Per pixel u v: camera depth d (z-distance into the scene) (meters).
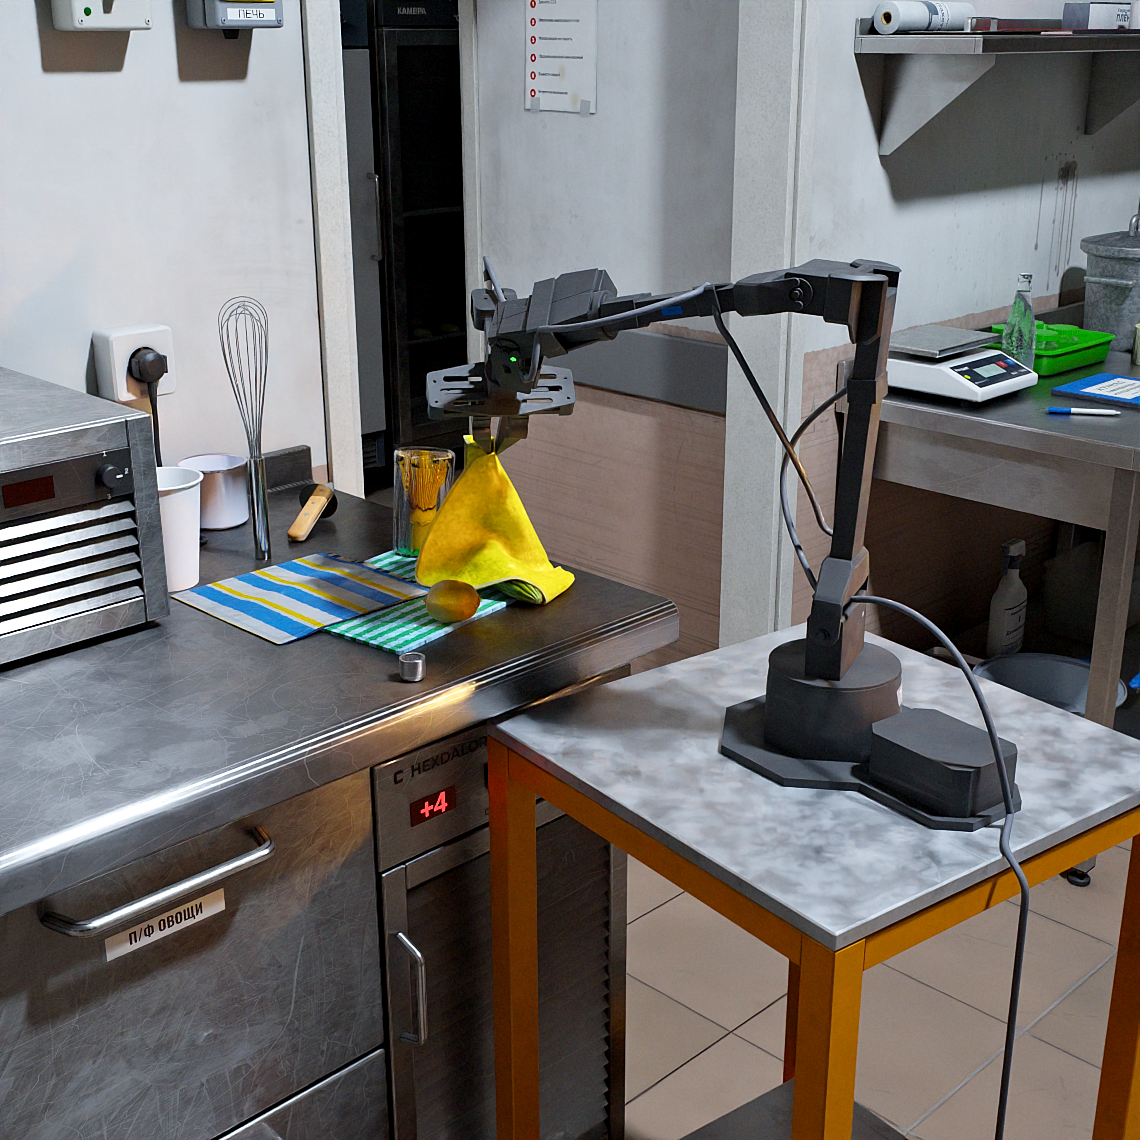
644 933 2.698
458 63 5.275
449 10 4.977
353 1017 1.507
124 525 1.512
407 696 1.407
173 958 1.331
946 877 1.219
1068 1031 2.430
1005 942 2.668
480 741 1.543
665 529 3.279
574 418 3.397
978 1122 2.228
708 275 3.026
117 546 1.510
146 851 1.221
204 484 1.854
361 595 1.641
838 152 2.780
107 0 1.689
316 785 1.333
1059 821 1.305
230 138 1.895
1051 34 2.839
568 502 3.478
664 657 3.375
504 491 1.649
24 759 1.287
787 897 1.192
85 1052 1.289
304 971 1.446
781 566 2.941
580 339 1.433
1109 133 3.483
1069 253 3.482
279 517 1.928
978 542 3.498
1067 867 1.322
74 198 1.770
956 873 1.225
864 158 2.841
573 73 3.151
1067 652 3.392
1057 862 1.310
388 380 5.224
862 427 1.327
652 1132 2.210
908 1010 2.483
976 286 3.229
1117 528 2.611
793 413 2.851
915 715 1.381
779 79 2.653
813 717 1.383
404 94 5.514
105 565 1.507
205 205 1.892
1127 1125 1.522
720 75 2.889
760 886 1.207
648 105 3.031
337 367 2.079
